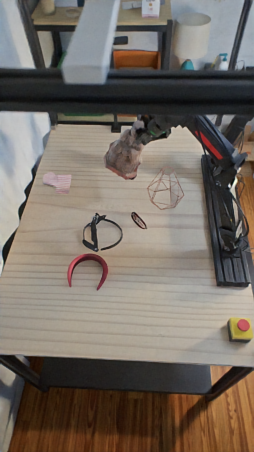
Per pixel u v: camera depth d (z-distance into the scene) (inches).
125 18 67.55
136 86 10.70
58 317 44.66
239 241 47.06
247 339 41.02
